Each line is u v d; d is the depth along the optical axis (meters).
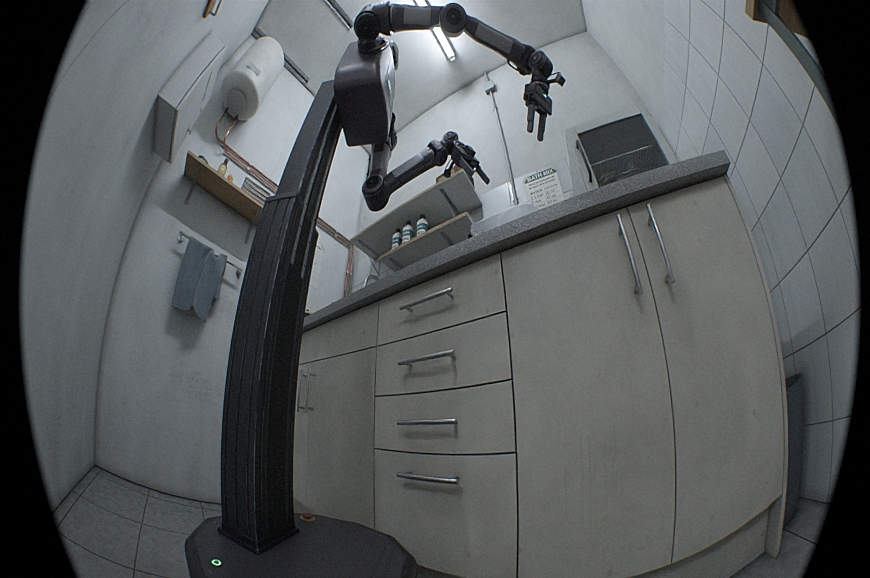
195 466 0.732
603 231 0.540
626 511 0.345
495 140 1.616
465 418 0.625
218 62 0.672
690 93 0.527
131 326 0.524
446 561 0.526
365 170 2.513
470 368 0.657
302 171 0.583
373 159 0.932
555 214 0.588
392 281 0.858
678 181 0.408
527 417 0.539
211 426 0.887
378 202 0.876
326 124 0.685
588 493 0.409
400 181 0.883
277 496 0.392
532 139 1.441
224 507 0.297
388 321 0.875
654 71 0.754
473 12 1.455
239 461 0.336
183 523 0.438
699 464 0.267
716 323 0.312
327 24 1.414
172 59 0.357
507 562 0.450
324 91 0.724
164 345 0.711
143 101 0.286
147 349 0.607
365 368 0.880
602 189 0.526
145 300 0.622
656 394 0.380
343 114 0.739
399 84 1.981
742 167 0.338
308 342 1.176
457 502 0.567
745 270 0.265
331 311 1.039
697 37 0.322
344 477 0.802
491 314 0.666
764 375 0.184
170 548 0.268
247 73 0.980
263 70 1.100
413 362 0.716
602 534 0.359
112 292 0.413
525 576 0.416
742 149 0.310
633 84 1.056
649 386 0.394
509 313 0.637
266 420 0.401
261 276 0.464
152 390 0.598
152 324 0.654
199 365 0.896
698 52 0.359
